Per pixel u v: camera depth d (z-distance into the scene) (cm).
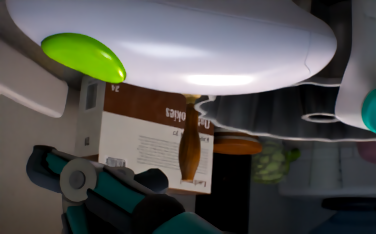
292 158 130.1
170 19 35.5
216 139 93.7
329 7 53.4
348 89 41.7
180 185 87.1
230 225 103.7
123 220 14.3
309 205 172.9
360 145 106.8
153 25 35.3
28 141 87.0
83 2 34.7
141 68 36.9
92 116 82.3
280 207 156.4
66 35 35.5
